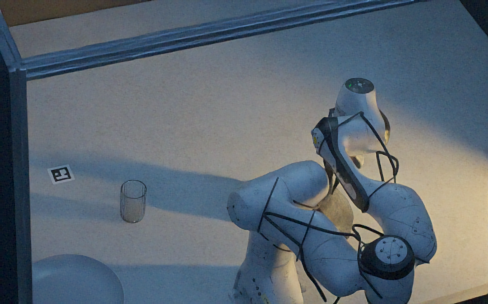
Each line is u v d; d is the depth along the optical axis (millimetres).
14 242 2634
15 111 2396
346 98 3217
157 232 3462
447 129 3830
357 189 3079
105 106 3772
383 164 3709
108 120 3734
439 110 3883
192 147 3689
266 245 3178
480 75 4008
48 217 3465
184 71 3903
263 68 3943
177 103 3806
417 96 3917
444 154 3758
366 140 3175
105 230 3451
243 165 3658
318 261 2975
